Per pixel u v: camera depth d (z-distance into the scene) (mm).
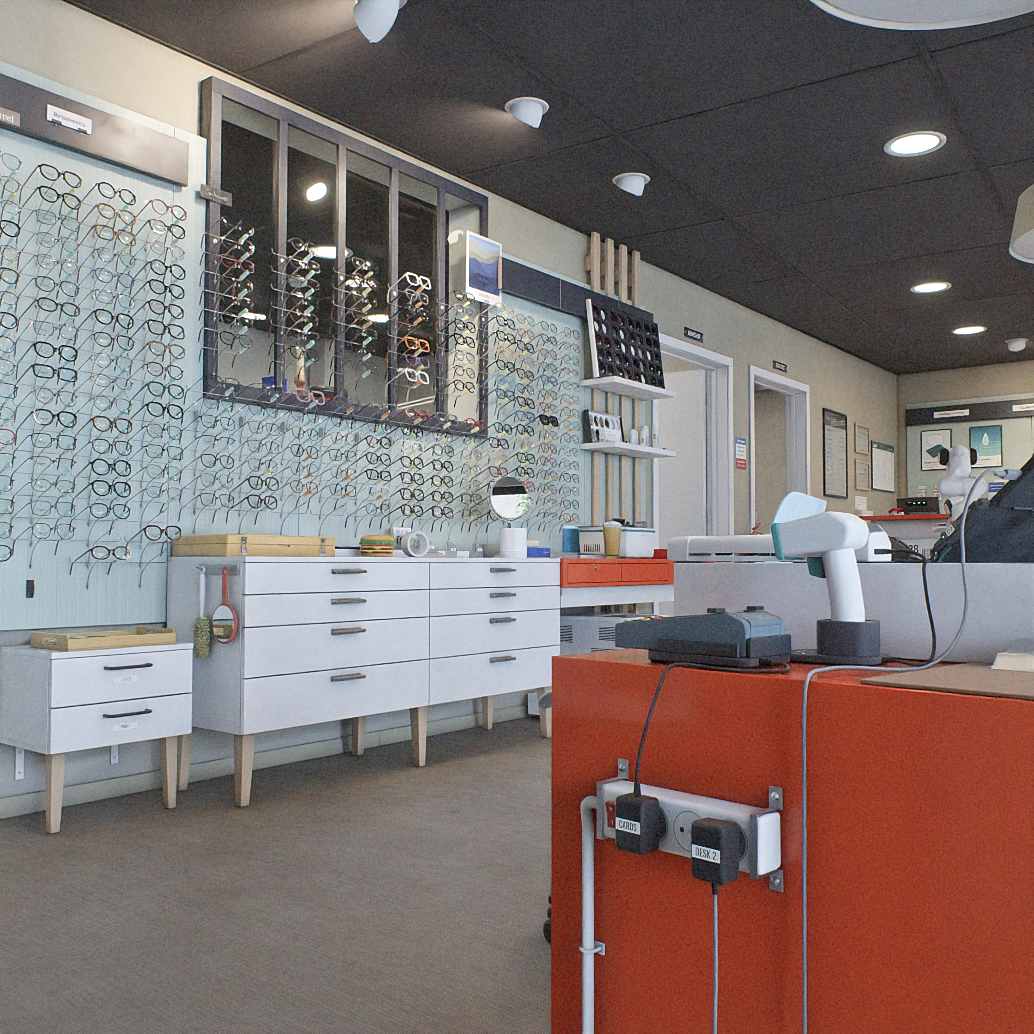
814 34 3308
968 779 811
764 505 10116
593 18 3215
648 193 4747
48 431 2951
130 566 3197
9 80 2899
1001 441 8720
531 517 4843
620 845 969
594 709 1098
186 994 1728
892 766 856
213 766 3458
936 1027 823
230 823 2860
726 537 1302
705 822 906
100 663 2816
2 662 2886
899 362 8750
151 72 3343
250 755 3069
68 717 2740
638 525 4944
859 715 879
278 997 1718
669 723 1026
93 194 3126
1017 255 3247
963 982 809
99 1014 1650
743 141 4156
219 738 3494
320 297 6632
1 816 2897
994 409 8745
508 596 3970
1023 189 4678
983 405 8802
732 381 6632
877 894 862
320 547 3419
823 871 899
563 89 3701
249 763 3066
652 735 1041
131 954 1904
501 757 3835
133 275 3227
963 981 809
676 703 1020
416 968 1843
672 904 1016
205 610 3154
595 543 4944
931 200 4826
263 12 3181
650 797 968
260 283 6299
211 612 3134
